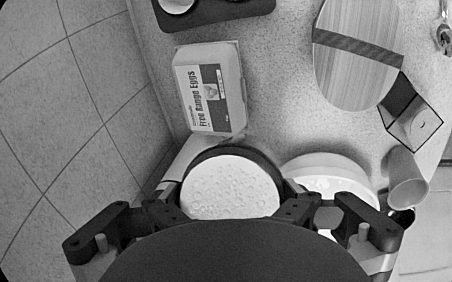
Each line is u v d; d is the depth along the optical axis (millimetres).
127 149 388
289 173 350
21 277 158
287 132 430
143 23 369
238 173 140
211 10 301
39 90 216
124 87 371
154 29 372
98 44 303
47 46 215
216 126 378
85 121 297
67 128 266
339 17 220
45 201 226
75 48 262
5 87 164
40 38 201
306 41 315
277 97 391
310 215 100
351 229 94
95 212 312
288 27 310
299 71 349
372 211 90
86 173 300
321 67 267
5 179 168
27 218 193
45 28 204
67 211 261
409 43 250
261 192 138
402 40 203
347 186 435
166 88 450
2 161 165
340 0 206
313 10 281
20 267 162
